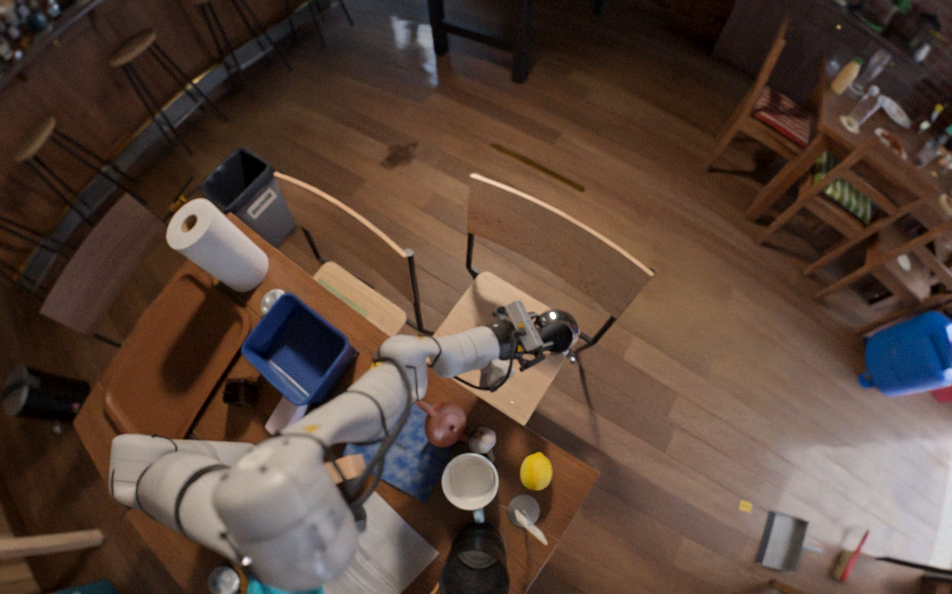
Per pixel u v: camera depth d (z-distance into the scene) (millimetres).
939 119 1717
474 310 1107
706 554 1210
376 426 368
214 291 782
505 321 705
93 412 666
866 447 1344
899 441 1342
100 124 1629
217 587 523
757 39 2058
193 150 1993
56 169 1482
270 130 2032
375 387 401
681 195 1865
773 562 1173
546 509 648
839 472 1307
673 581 1174
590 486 664
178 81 1820
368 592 576
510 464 680
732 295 1645
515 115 2061
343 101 2118
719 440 1388
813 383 1476
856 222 1294
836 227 1375
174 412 683
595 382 1484
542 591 1173
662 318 1594
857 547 1118
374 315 1095
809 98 1519
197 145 2009
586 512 1289
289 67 2251
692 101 2197
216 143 2007
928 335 1087
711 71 2368
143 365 720
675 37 2539
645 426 1415
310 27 2539
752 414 1427
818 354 1532
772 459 1349
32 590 815
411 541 619
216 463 317
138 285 1611
